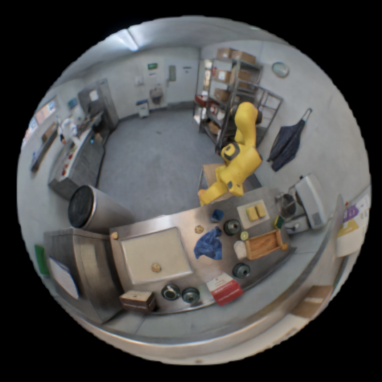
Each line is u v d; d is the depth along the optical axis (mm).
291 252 514
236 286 335
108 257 496
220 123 1691
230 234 636
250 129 436
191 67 1849
